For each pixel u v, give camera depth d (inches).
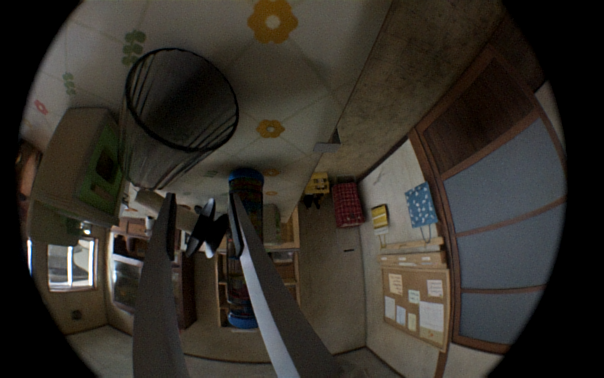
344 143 55.11
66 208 2.03
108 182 4.51
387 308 50.73
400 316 42.34
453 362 14.55
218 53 3.09
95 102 3.02
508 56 12.07
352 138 52.42
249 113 5.14
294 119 5.56
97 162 3.68
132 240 55.72
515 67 12.93
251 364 50.36
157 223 2.14
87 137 2.87
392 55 24.64
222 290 62.24
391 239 57.01
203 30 2.47
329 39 2.96
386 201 61.93
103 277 53.08
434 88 30.15
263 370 46.39
